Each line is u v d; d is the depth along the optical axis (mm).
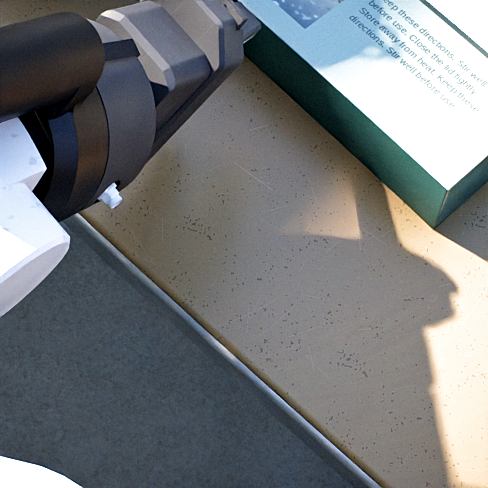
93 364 1418
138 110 507
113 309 1450
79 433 1380
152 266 666
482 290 664
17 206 415
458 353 647
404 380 640
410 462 619
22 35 417
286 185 691
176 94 548
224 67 564
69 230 1496
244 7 637
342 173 695
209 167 695
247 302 658
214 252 671
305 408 632
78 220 684
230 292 661
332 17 684
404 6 689
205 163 696
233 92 718
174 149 700
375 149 673
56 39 430
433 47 676
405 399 635
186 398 1402
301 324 653
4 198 413
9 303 448
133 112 503
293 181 692
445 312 658
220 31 558
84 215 681
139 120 508
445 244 676
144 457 1369
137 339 1434
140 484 1354
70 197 475
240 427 1388
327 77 665
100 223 678
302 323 653
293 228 679
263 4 687
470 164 643
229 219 680
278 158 699
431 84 665
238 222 680
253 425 1389
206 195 687
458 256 673
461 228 681
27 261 407
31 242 409
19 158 433
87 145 472
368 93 661
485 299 662
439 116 656
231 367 653
